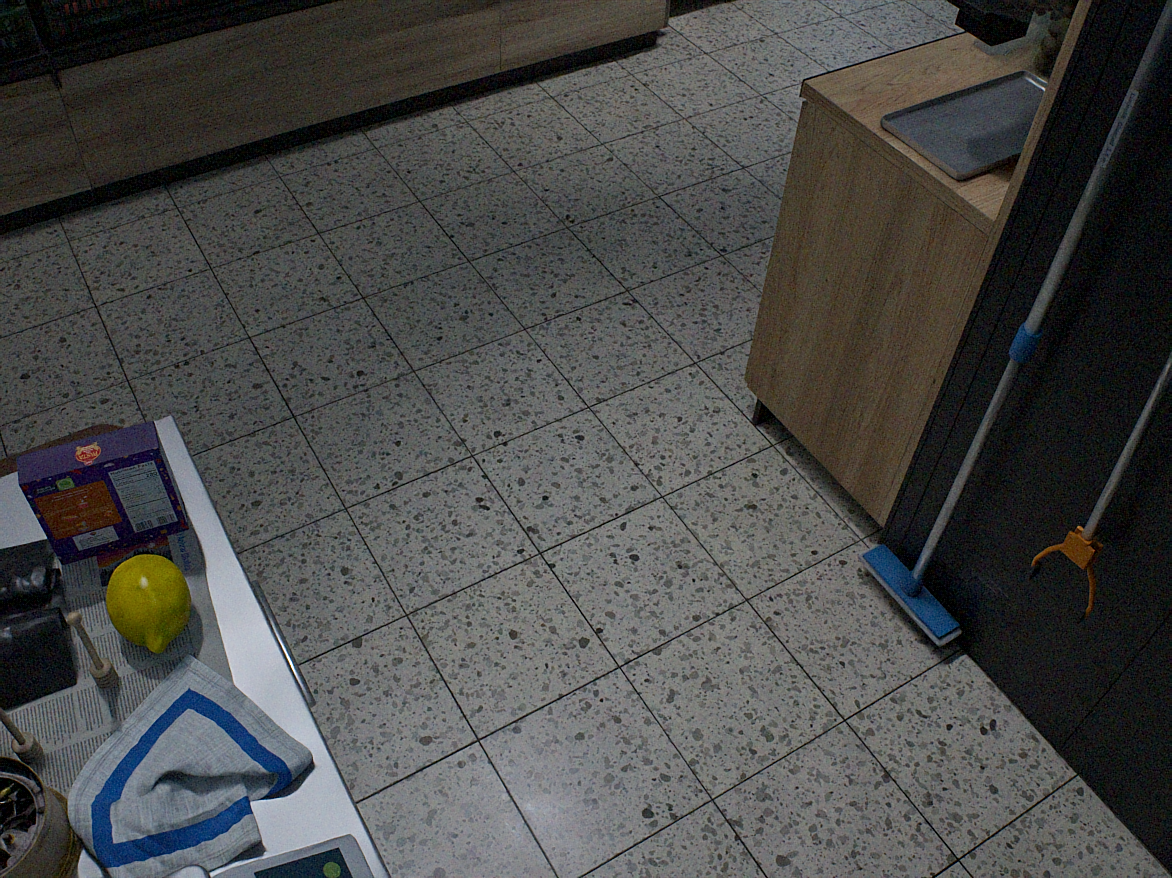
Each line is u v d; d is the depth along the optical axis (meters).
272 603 2.103
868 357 2.007
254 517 2.243
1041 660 1.883
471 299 2.720
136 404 2.450
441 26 3.084
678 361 2.588
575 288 2.759
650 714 1.965
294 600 2.109
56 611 0.978
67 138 2.725
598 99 3.375
